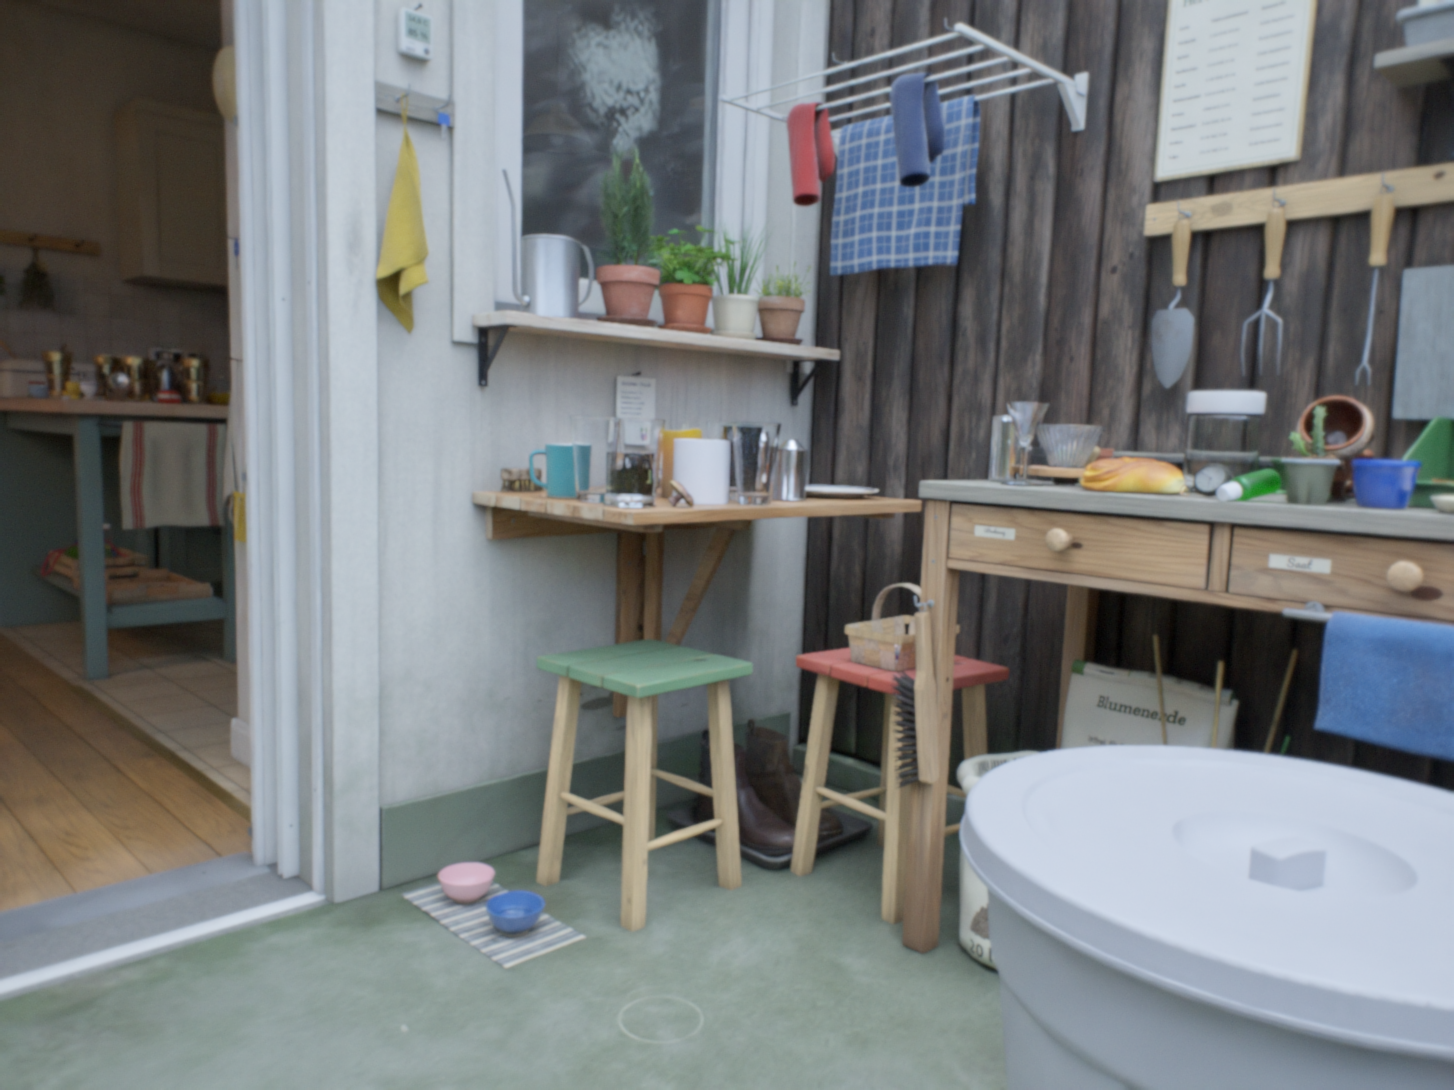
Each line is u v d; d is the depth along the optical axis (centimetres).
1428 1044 64.7
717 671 193.0
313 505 186.7
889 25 243.6
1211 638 198.4
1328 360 182.2
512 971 170.4
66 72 473.1
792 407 263.7
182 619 365.4
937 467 240.2
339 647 187.3
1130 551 150.2
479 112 195.2
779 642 269.6
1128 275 205.8
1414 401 169.5
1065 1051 82.7
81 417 337.0
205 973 167.3
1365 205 175.0
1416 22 161.5
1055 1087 84.6
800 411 265.9
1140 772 109.0
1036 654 224.6
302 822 200.6
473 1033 152.9
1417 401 169.2
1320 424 135.3
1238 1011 68.6
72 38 473.4
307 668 195.0
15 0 458.1
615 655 202.2
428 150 190.4
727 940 183.0
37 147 468.5
